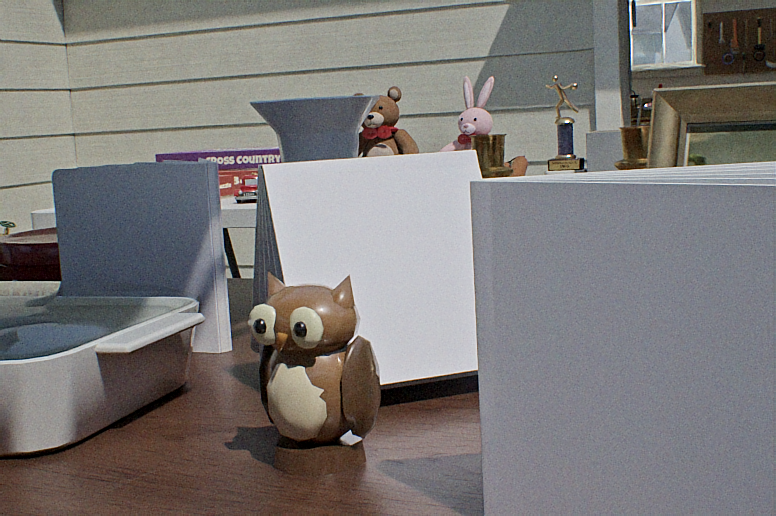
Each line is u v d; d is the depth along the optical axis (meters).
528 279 0.422
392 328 0.658
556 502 0.427
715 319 0.362
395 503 0.492
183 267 0.836
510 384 0.437
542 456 0.429
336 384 0.531
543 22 3.812
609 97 3.739
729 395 0.362
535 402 0.428
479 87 3.940
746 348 0.354
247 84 4.319
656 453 0.388
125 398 0.649
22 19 4.384
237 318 0.980
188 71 4.413
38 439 0.586
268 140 4.318
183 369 0.717
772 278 0.343
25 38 4.398
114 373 0.632
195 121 4.435
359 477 0.530
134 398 0.660
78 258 0.876
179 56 4.421
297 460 0.538
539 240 0.416
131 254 0.854
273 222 0.659
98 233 0.864
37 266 1.004
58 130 4.593
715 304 0.361
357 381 0.533
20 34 4.370
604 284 0.395
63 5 4.614
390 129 2.682
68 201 0.872
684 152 0.742
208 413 0.663
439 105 4.009
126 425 0.646
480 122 2.628
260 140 4.333
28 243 1.004
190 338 0.722
